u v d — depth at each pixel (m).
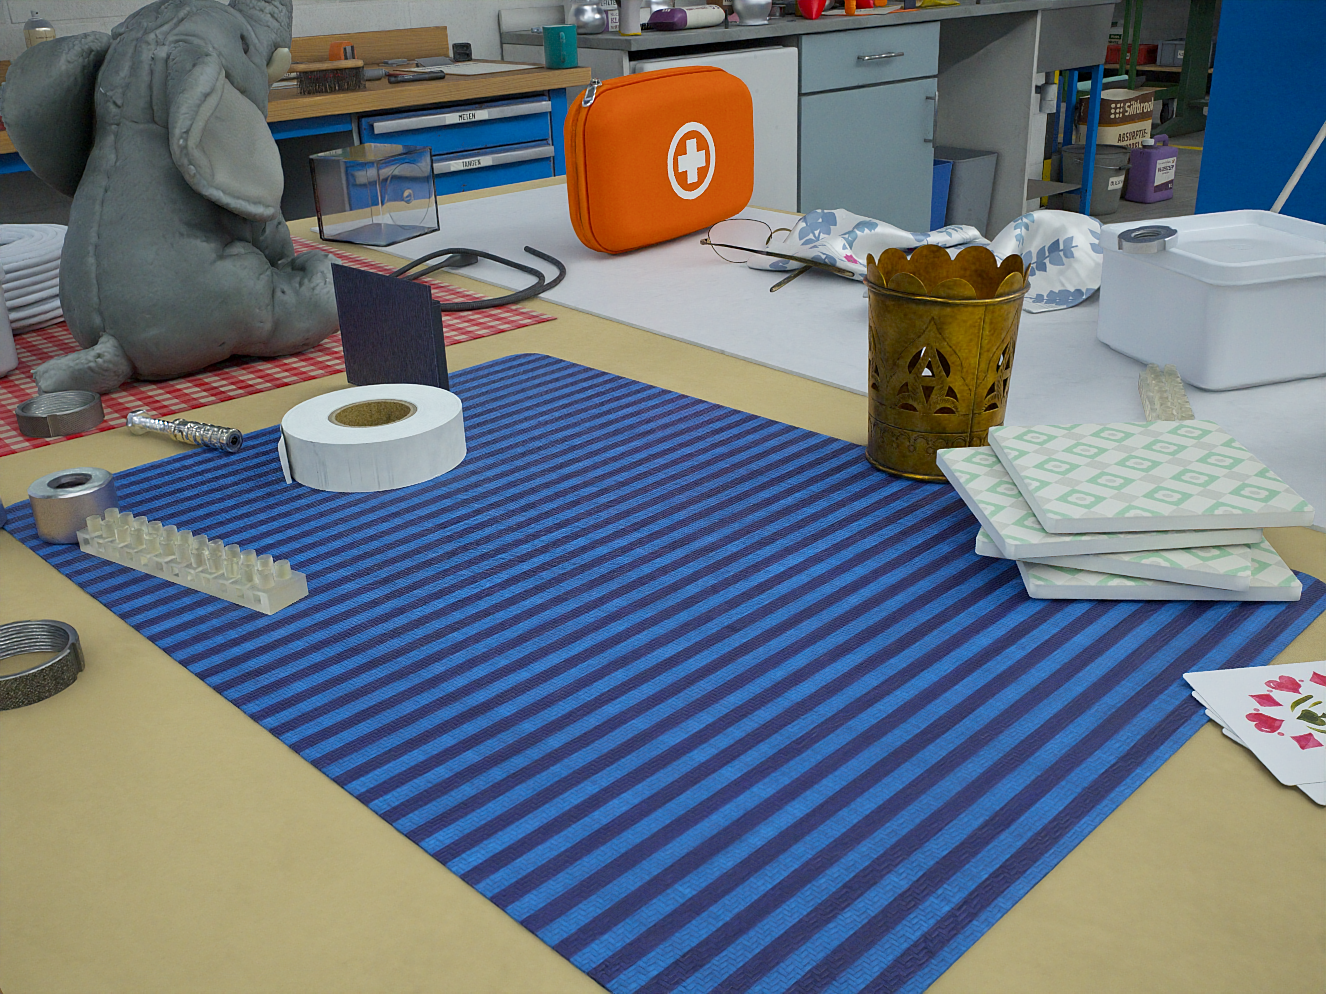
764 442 0.656
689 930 0.334
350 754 0.414
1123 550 0.484
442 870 0.361
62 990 0.324
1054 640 0.463
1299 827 0.365
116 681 0.463
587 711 0.432
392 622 0.494
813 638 0.471
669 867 0.357
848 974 0.318
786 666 0.453
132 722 0.438
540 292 0.950
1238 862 0.352
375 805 0.388
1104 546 0.482
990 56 4.384
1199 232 0.766
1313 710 0.414
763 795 0.386
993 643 0.463
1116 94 5.714
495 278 1.002
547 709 0.434
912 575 0.514
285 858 0.369
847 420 0.685
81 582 0.537
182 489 0.627
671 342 0.832
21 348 0.873
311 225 1.242
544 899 0.347
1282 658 0.448
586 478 0.621
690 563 0.532
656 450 0.652
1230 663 0.444
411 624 0.492
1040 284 0.884
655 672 0.453
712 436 0.667
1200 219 0.772
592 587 0.515
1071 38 4.560
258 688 0.453
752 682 0.445
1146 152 5.442
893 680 0.442
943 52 4.528
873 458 0.618
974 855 0.357
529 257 1.066
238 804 0.393
